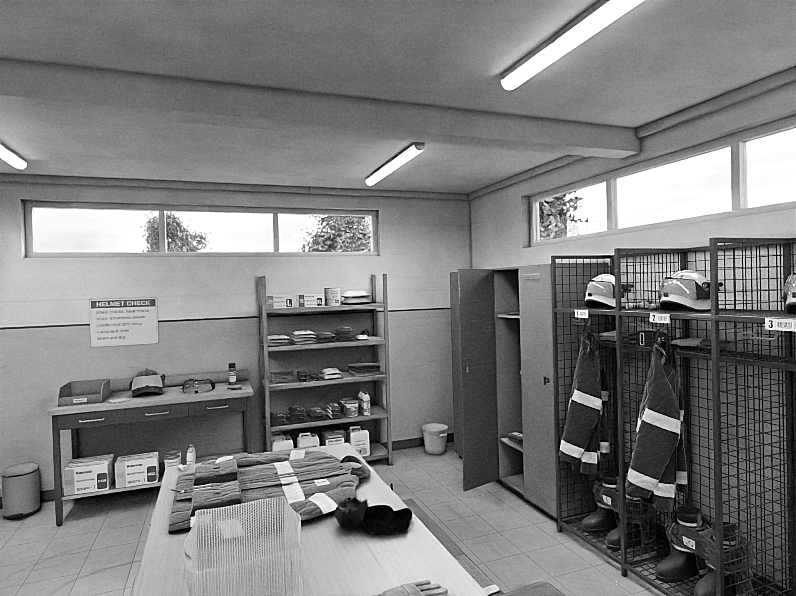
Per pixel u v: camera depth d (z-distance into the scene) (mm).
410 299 5444
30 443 4238
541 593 1669
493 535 3486
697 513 2783
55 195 4295
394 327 5379
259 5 1820
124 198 4479
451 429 5621
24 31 1951
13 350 4194
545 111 3023
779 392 2539
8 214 4179
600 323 3711
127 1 1772
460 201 5653
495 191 5182
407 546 1676
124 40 2042
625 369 3616
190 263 4671
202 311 4709
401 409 5411
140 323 4519
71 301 4339
